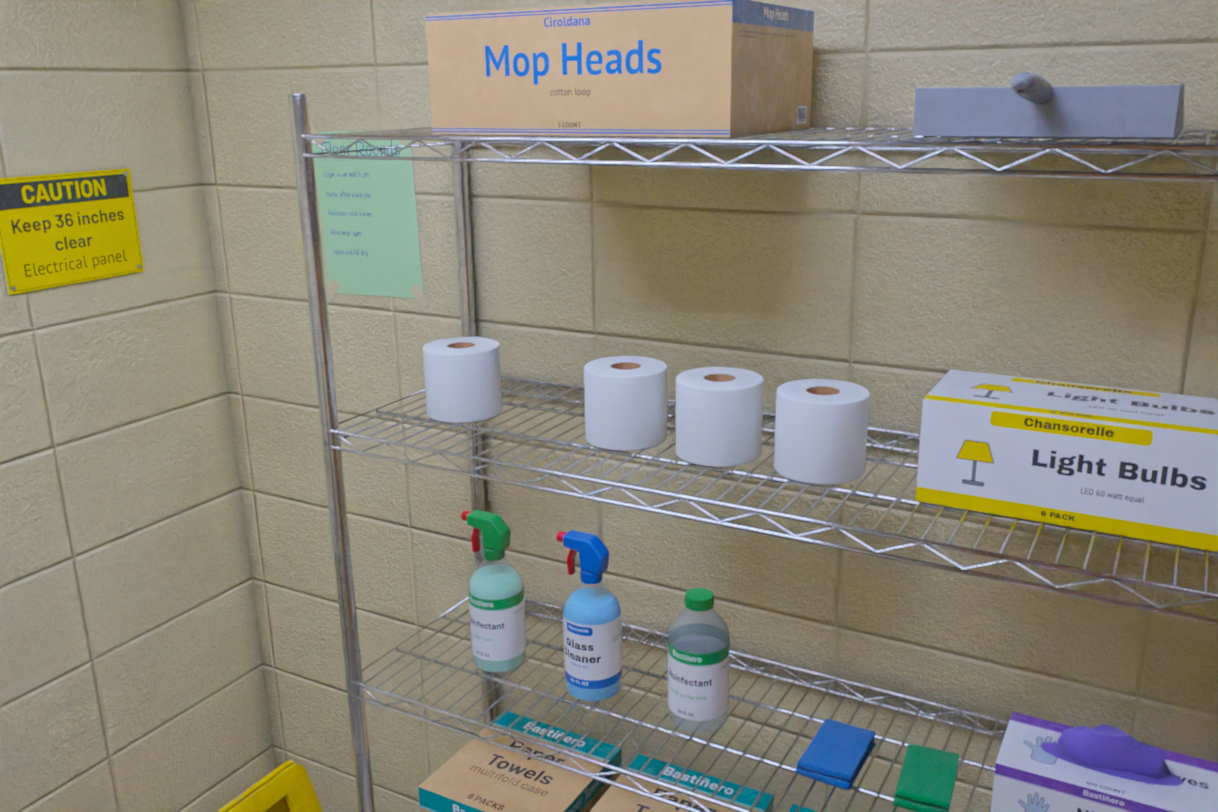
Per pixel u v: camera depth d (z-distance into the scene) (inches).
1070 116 40.17
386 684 82.36
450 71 50.16
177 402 78.30
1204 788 46.83
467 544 74.32
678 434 52.54
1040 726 51.50
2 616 68.46
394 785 85.09
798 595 62.47
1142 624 53.28
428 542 76.13
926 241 53.53
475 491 71.24
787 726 65.26
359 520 79.02
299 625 85.64
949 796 50.57
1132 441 41.93
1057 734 50.85
